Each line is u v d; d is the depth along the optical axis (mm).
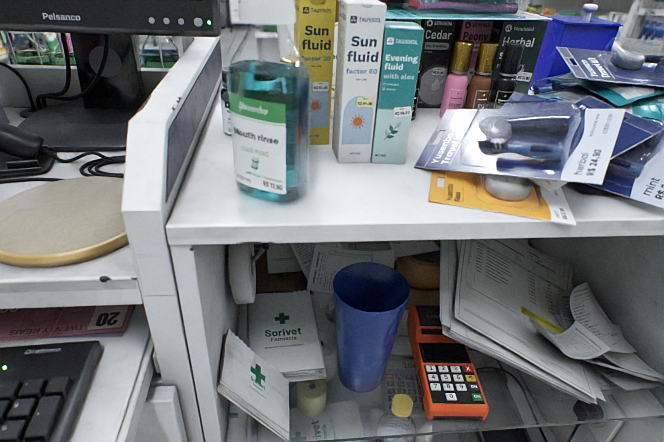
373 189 412
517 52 541
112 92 632
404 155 457
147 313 388
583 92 504
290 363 612
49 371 381
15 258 363
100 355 418
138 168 341
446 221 371
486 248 757
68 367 386
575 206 405
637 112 466
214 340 465
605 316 691
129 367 408
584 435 778
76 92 687
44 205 428
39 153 518
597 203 412
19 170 494
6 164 495
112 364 410
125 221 336
